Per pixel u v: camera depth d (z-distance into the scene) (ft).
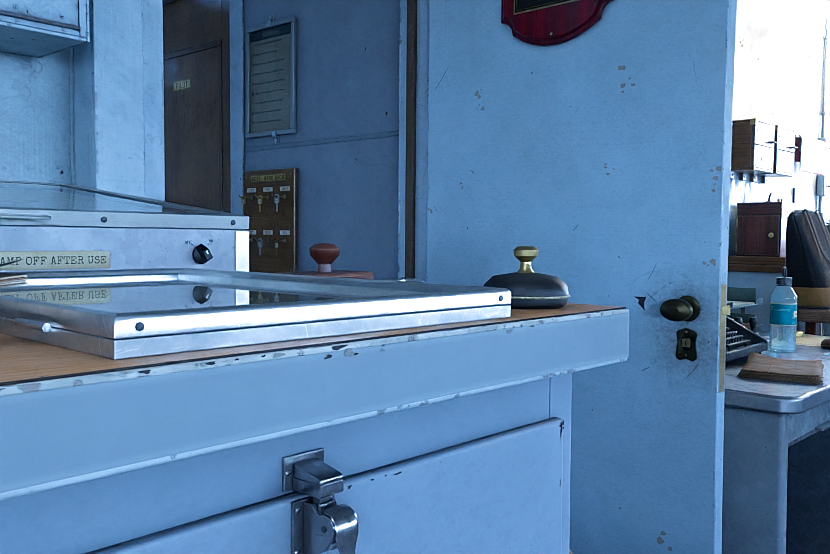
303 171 8.320
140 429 1.152
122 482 1.273
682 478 5.301
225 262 3.173
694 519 5.257
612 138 5.567
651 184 5.384
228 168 9.449
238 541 1.404
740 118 11.876
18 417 1.030
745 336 7.393
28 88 4.469
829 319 8.982
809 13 13.838
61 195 3.499
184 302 1.785
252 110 8.842
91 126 4.507
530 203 6.038
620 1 5.501
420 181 6.962
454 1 6.477
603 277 5.644
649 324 5.422
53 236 2.682
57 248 2.693
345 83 7.852
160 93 5.015
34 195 3.346
